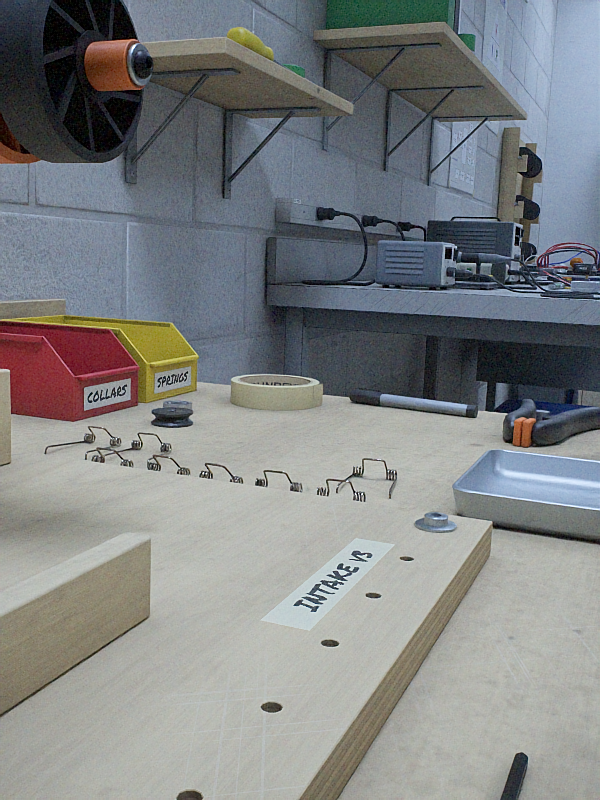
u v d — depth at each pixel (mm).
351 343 2243
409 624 329
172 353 993
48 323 925
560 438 767
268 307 1751
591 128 4992
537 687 324
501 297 1543
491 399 3899
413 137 2579
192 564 384
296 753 241
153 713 259
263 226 1693
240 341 1650
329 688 278
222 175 1521
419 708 306
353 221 2067
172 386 938
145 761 235
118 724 252
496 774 268
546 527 503
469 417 884
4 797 217
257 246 1677
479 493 513
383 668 293
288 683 280
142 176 1294
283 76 1238
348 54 1926
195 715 259
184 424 781
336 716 261
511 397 4830
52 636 272
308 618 330
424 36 1747
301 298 1692
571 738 290
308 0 1785
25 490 490
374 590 362
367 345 2367
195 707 263
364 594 357
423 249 1661
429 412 904
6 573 365
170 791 222
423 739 286
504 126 3872
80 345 895
